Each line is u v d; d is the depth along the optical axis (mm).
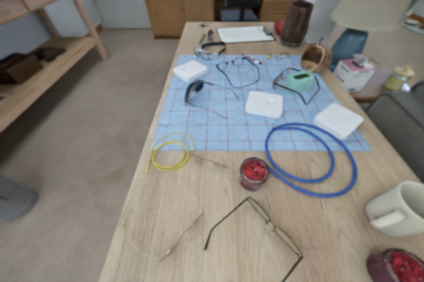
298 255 319
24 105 1386
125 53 2521
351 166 452
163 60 2381
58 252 960
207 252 332
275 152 481
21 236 1011
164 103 619
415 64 2291
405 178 430
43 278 888
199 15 2415
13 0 1267
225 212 379
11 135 1512
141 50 2583
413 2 3389
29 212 1097
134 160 1343
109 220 1065
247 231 355
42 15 1990
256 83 697
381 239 345
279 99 592
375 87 935
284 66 784
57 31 2163
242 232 354
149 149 489
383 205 334
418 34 2949
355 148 488
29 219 1070
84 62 2351
